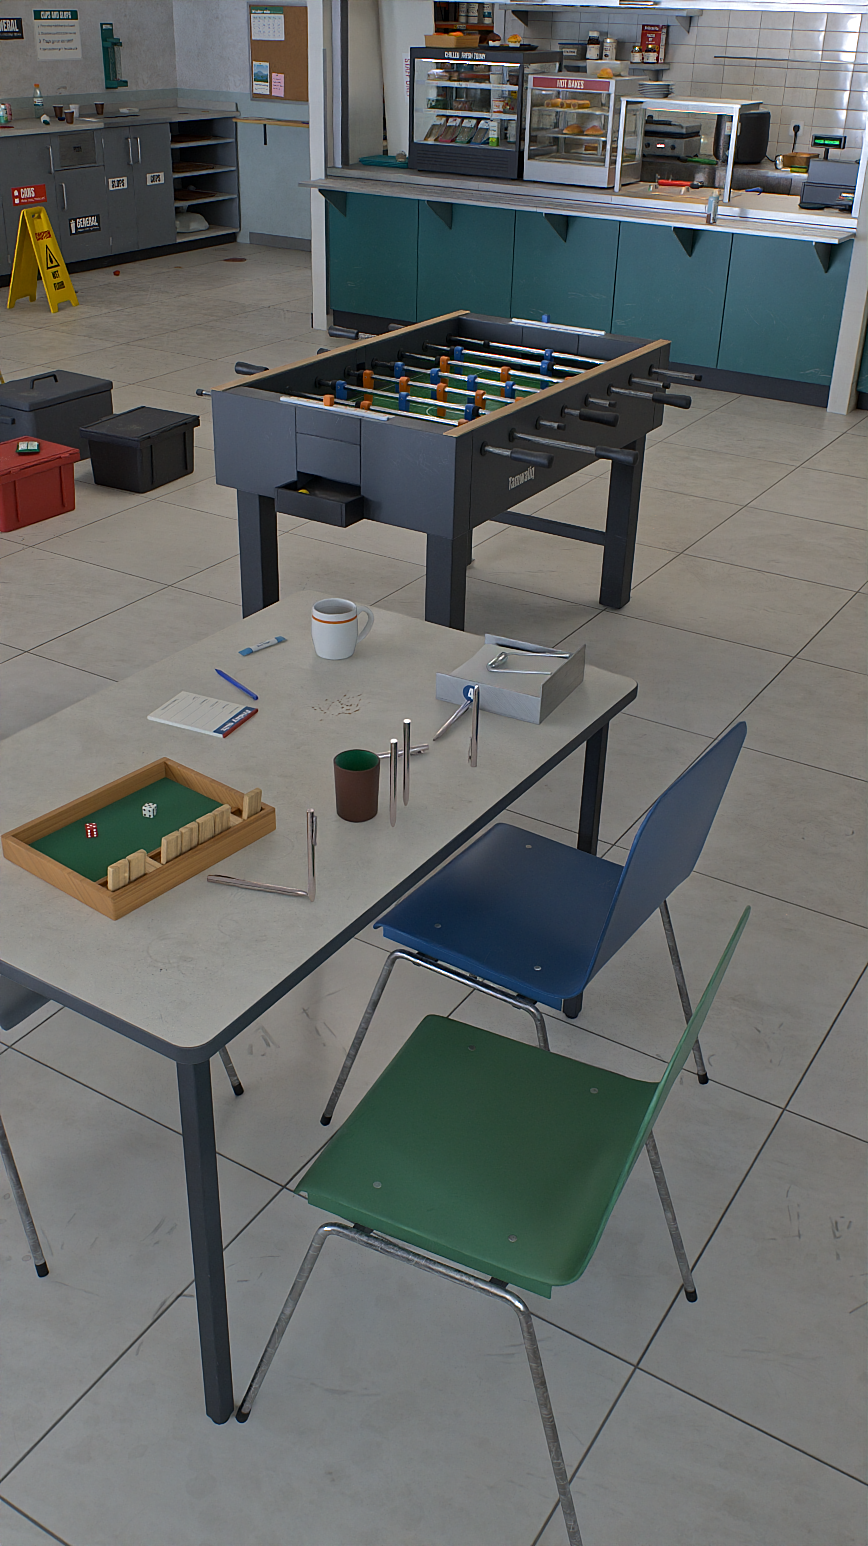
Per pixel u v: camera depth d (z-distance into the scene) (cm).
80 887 182.3
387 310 810.8
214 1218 180.4
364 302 816.8
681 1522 188.6
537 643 441.4
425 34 784.2
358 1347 211.7
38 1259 220.6
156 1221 232.3
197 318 856.7
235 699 236.9
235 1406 202.4
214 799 205.8
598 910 236.6
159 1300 218.3
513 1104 194.9
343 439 353.5
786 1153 249.1
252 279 973.8
